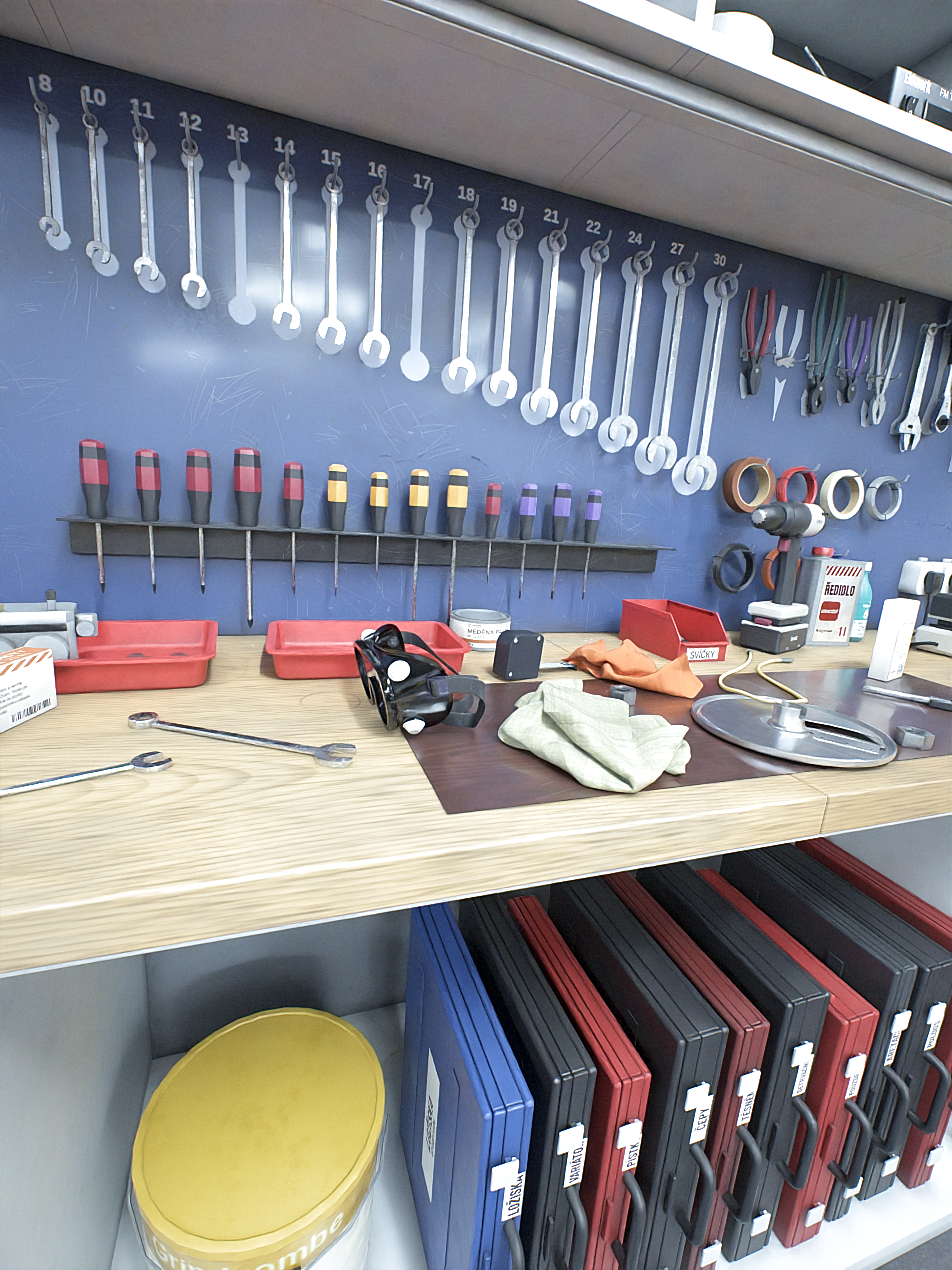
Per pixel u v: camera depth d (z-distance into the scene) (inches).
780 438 45.41
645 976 28.90
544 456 39.31
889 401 48.17
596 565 42.01
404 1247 31.89
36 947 12.57
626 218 37.33
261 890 13.99
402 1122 36.61
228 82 28.09
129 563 32.65
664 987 28.32
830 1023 30.15
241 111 29.54
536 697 25.52
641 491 42.42
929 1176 36.83
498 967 29.40
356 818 16.65
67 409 30.07
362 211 32.35
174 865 14.05
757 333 42.51
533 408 36.79
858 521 50.20
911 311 46.71
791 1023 28.64
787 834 19.92
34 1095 20.78
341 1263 26.63
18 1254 19.35
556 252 35.21
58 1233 22.96
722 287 40.69
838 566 43.79
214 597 34.54
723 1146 28.77
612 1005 30.39
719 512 45.15
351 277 32.94
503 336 35.29
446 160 33.14
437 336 35.22
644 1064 26.44
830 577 43.86
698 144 30.17
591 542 39.86
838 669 37.95
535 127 29.77
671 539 44.27
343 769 19.51
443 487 37.53
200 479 30.93
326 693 26.65
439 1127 28.49
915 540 53.08
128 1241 31.30
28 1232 20.15
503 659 30.15
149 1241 24.73
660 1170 27.10
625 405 38.88
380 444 35.61
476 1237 23.96
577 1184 25.68
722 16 25.59
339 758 19.79
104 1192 29.26
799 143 28.23
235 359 32.02
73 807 16.16
